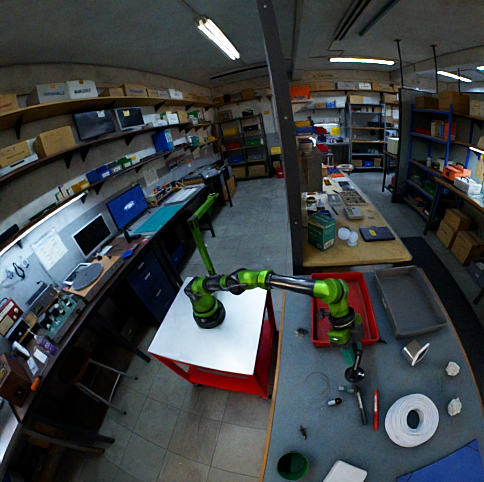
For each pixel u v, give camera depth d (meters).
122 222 1.771
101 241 1.513
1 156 0.520
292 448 0.354
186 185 2.880
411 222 2.320
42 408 0.599
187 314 0.976
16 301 0.735
